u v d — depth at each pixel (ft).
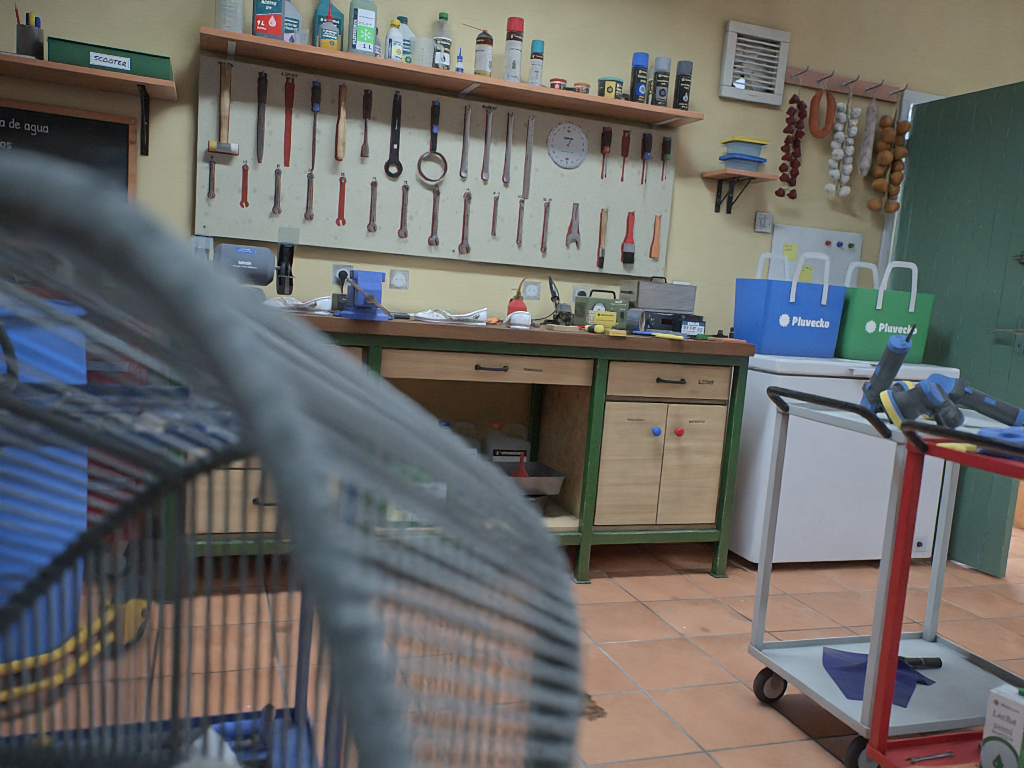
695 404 11.424
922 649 8.040
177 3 9.943
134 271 1.303
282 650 7.827
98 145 9.850
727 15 12.283
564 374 9.909
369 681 1.259
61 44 8.871
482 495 1.860
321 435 1.302
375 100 10.688
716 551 10.936
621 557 11.414
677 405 10.473
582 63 11.661
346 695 1.242
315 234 10.670
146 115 9.980
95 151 9.849
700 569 11.191
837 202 13.358
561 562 2.137
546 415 11.726
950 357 12.717
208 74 10.025
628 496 10.421
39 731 2.758
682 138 12.319
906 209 13.561
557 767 1.798
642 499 10.493
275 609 2.879
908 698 6.971
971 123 12.535
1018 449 4.712
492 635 1.750
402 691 1.423
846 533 11.624
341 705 1.253
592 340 9.776
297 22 10.216
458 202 11.217
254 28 9.670
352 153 10.684
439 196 11.122
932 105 13.181
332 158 10.612
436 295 11.431
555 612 1.939
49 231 1.498
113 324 2.077
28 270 1.835
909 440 5.594
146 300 1.805
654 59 12.004
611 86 11.091
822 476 11.355
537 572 2.032
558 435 11.307
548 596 2.086
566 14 11.492
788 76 12.687
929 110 13.228
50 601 2.774
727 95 12.353
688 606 9.799
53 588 6.602
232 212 10.315
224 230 10.313
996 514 11.958
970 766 5.961
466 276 11.533
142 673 7.206
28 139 9.619
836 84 12.981
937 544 8.163
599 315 10.140
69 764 2.834
